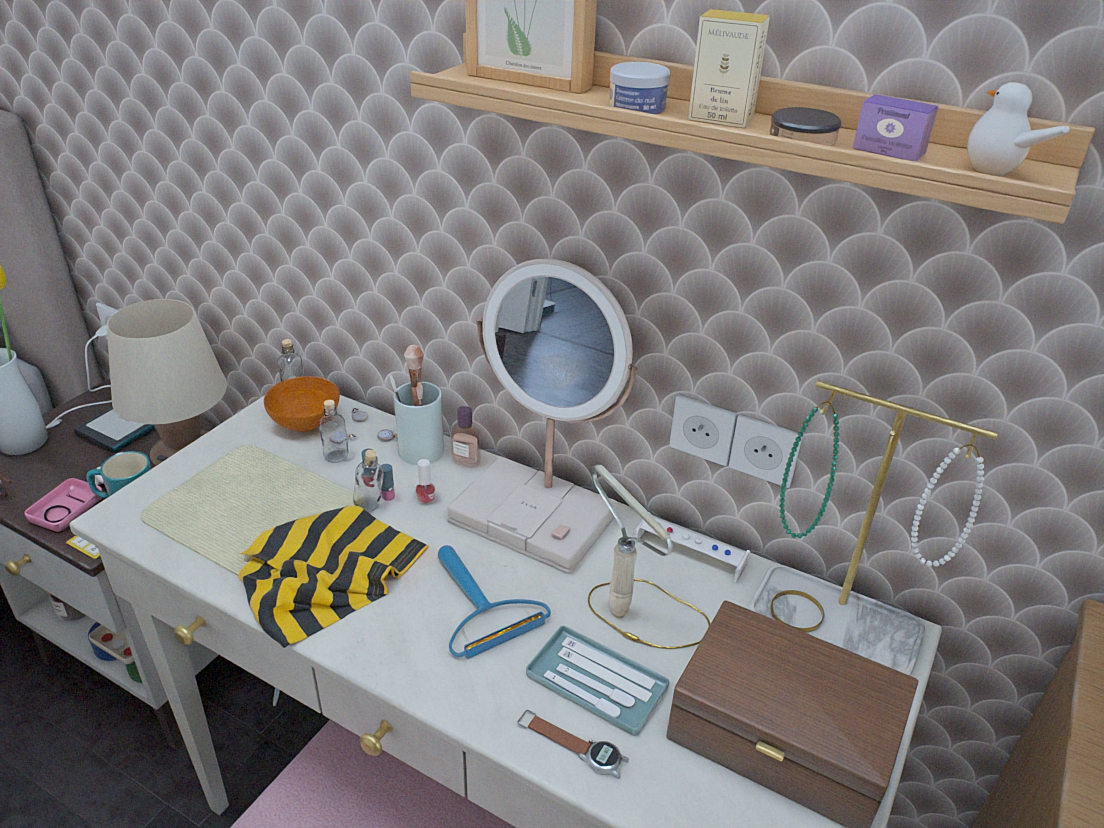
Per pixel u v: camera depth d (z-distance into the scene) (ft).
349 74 3.965
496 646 3.578
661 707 3.351
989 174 2.608
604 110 2.990
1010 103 2.492
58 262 5.848
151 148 4.931
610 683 3.428
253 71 4.255
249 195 4.703
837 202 3.128
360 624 3.662
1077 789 2.664
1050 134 2.434
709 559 4.000
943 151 2.783
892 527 3.662
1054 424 3.116
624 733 3.257
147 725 6.146
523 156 3.705
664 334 3.776
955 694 3.913
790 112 2.853
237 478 4.399
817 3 2.851
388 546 4.025
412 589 3.825
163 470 4.463
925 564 3.667
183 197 4.997
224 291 5.228
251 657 3.946
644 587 3.854
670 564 3.971
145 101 4.764
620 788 3.077
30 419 5.531
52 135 5.352
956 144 2.810
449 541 4.072
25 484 5.377
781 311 3.444
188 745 5.225
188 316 5.336
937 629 3.683
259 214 4.736
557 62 3.243
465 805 4.075
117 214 5.405
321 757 4.265
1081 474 3.153
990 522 3.424
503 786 3.343
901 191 2.626
